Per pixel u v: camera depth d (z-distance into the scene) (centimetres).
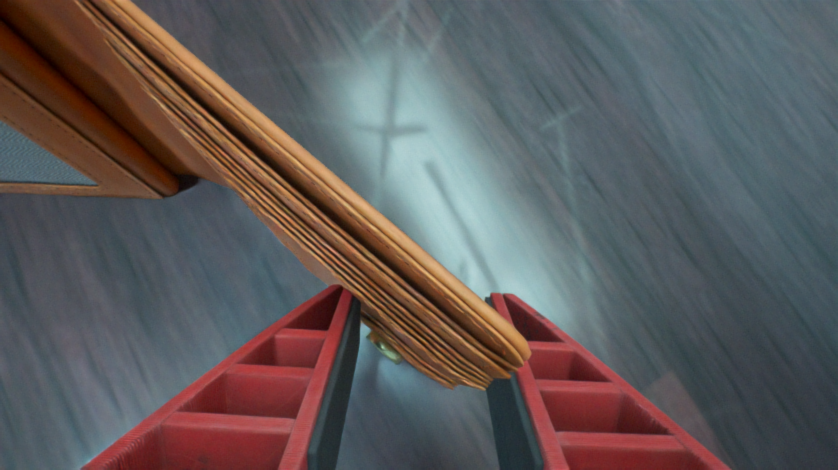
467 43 19.8
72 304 16.8
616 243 18.0
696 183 18.6
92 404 16.0
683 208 18.4
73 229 17.4
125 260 17.2
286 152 6.6
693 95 19.6
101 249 17.3
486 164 18.5
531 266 17.7
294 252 13.4
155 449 5.9
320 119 18.8
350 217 6.8
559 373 8.4
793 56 20.2
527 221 18.1
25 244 17.2
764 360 17.1
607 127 19.1
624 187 18.5
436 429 16.2
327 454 6.6
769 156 19.0
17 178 16.2
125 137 14.2
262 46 19.4
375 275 7.4
